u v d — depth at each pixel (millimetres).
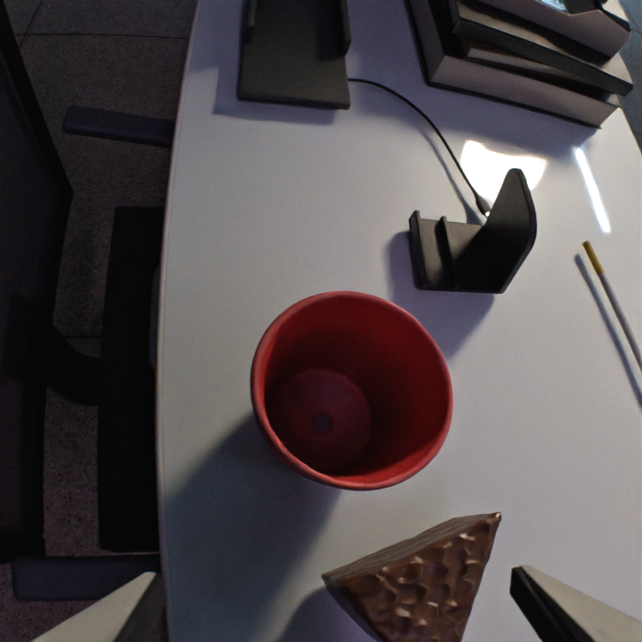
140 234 648
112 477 535
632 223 559
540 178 524
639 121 2115
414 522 349
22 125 434
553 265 484
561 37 500
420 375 298
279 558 309
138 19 1340
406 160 465
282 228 394
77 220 1072
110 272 616
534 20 486
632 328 495
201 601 282
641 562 402
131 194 1143
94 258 1059
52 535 838
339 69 455
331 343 321
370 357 326
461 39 480
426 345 286
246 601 292
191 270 355
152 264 640
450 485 368
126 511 528
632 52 2415
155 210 667
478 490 374
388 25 537
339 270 398
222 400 332
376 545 334
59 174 546
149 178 1175
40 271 521
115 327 595
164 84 1287
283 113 435
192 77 416
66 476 889
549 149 550
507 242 397
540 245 487
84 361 642
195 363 334
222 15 457
